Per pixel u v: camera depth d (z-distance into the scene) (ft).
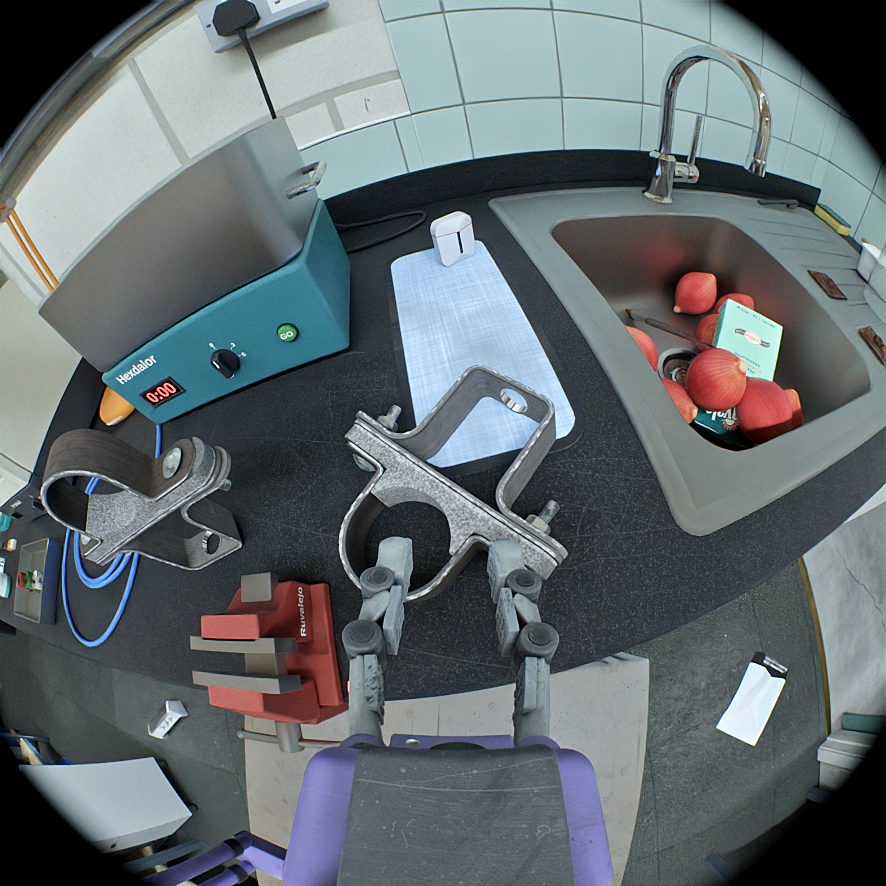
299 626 0.572
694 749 1.934
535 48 0.768
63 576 0.845
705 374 0.914
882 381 0.530
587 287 0.955
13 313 0.698
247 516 0.812
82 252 1.035
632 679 0.862
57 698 3.031
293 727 0.475
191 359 0.847
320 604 0.643
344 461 0.831
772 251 0.934
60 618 0.763
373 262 1.262
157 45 0.369
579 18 0.588
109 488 1.019
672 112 0.777
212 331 0.791
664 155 0.980
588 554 0.618
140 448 1.071
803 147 0.795
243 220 0.565
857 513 1.519
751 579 0.494
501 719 0.896
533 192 1.379
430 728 0.918
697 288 1.305
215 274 0.654
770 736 1.614
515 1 0.549
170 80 0.561
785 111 0.632
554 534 0.652
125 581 0.790
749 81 0.328
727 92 0.719
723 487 0.595
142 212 0.446
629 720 0.790
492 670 0.551
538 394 0.680
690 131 1.032
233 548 0.760
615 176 1.358
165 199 0.449
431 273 1.120
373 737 0.209
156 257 0.552
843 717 1.135
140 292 0.607
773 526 0.525
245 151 0.453
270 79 0.763
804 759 1.172
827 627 1.927
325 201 1.352
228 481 0.644
